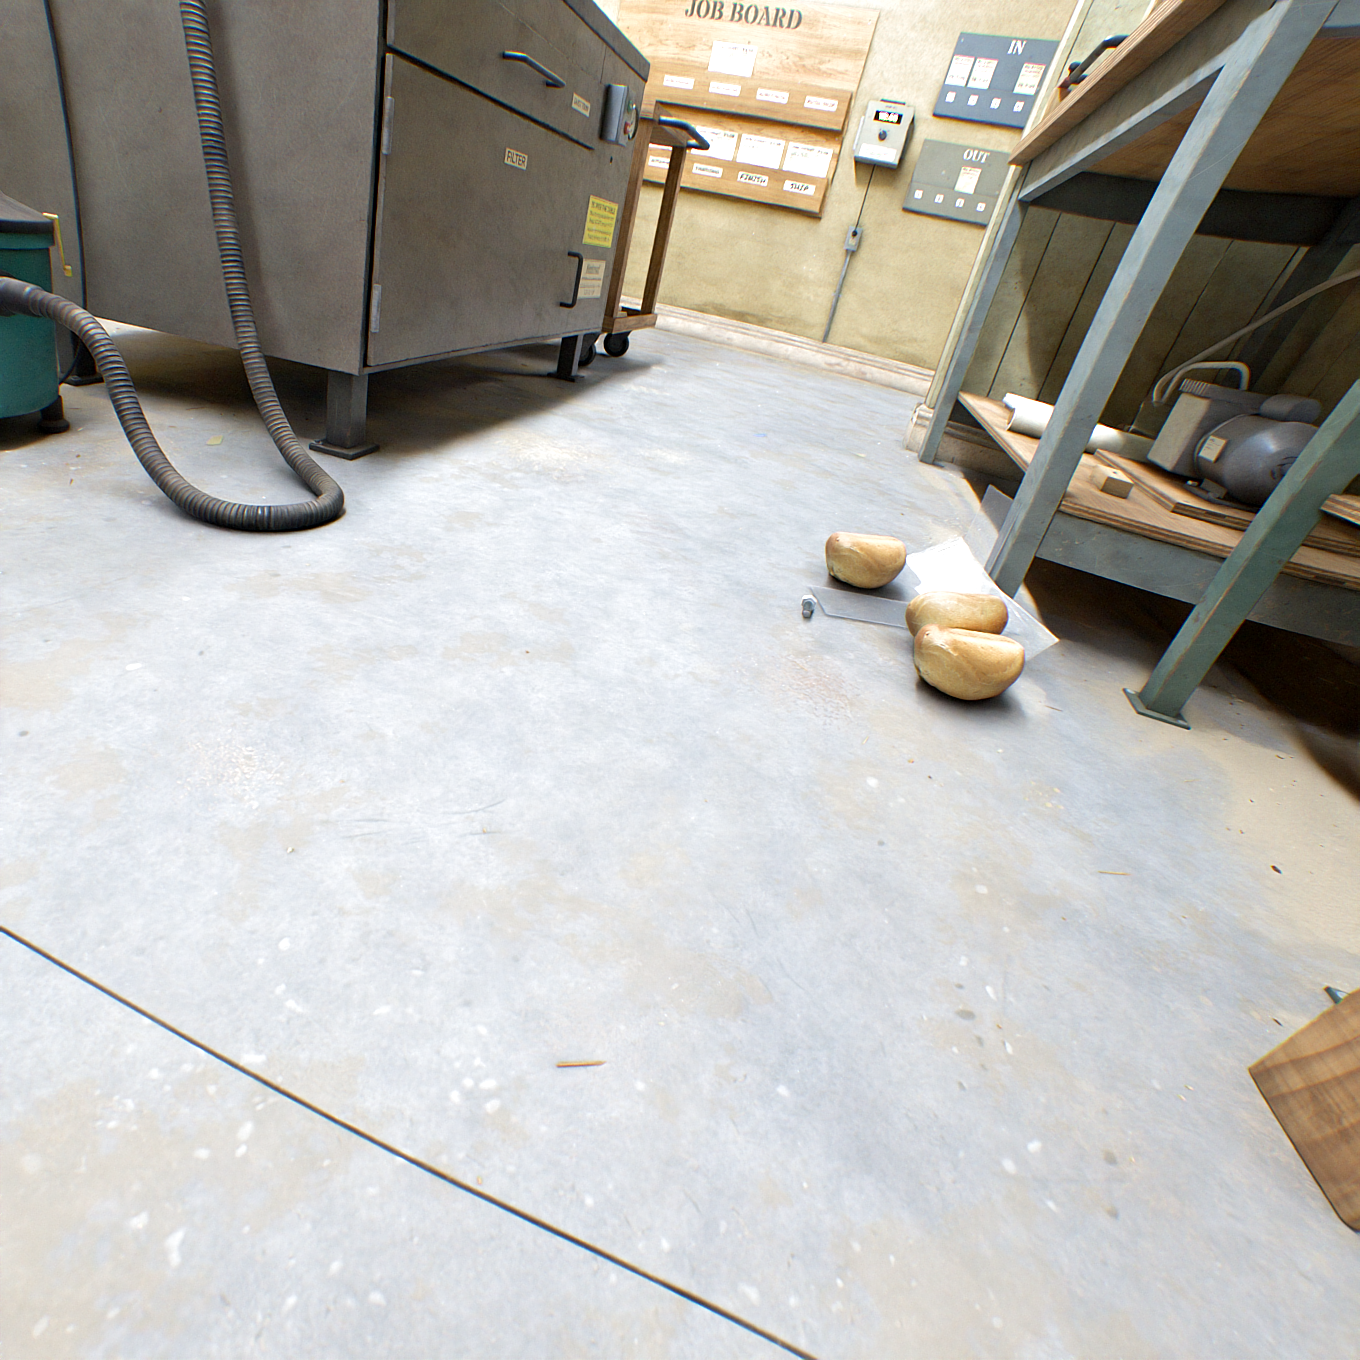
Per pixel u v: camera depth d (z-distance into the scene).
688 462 1.598
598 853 0.562
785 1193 0.363
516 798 0.600
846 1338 0.313
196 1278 0.295
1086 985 0.515
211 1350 0.277
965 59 3.076
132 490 0.997
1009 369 2.077
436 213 1.159
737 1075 0.419
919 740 0.778
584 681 0.768
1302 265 1.686
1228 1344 0.342
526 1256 0.322
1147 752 0.842
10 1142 0.324
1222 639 0.867
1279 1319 0.356
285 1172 0.335
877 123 3.193
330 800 0.560
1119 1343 0.332
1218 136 0.763
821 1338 0.312
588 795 0.618
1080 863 0.639
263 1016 0.401
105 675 0.638
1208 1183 0.403
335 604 0.818
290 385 1.634
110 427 1.212
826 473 1.755
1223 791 0.792
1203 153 0.772
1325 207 1.635
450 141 1.123
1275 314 1.249
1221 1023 0.504
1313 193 1.610
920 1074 0.435
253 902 0.467
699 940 0.504
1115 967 0.535
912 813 0.666
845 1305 0.324
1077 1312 0.338
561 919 0.502
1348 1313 0.366
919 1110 0.414
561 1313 0.305
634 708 0.741
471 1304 0.303
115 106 1.082
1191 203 0.791
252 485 1.080
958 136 3.203
